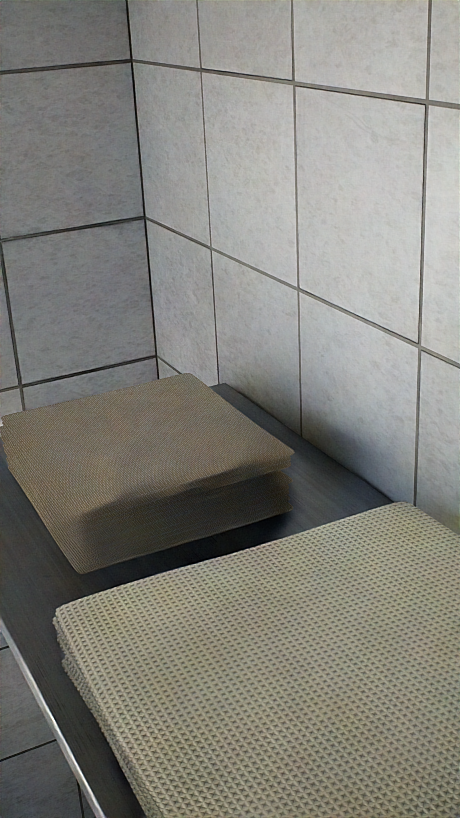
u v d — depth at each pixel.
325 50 0.649
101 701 0.466
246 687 0.469
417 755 0.423
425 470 0.655
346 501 0.695
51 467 0.663
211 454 0.667
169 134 0.901
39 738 1.163
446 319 0.599
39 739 1.163
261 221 0.781
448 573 0.547
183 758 0.428
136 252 1.008
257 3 0.712
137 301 1.028
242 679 0.474
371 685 0.465
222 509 0.659
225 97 0.788
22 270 0.960
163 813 0.402
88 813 1.238
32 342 0.990
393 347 0.656
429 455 0.647
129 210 0.989
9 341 0.979
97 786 0.463
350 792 0.406
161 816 0.406
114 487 0.631
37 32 0.891
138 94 0.944
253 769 0.421
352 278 0.682
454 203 0.568
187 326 0.966
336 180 0.672
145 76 0.920
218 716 0.451
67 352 1.011
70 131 0.935
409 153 0.595
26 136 0.918
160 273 0.998
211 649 0.496
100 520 0.614
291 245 0.747
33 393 1.009
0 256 0.945
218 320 0.897
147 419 0.727
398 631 0.502
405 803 0.399
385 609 0.519
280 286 0.777
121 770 0.471
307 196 0.711
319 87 0.665
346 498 0.699
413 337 0.634
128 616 0.525
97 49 0.921
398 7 0.573
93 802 0.456
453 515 0.639
